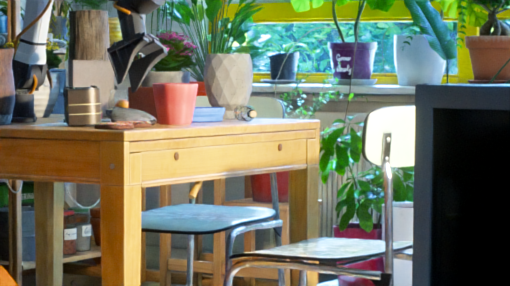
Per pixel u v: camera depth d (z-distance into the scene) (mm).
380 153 3288
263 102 4400
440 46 4876
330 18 6151
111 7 6125
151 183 3269
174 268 5672
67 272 6551
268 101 4386
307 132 3851
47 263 4387
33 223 5688
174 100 3477
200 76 5682
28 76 3727
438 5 5870
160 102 3493
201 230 4105
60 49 5693
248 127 3596
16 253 5558
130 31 3468
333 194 6018
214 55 3915
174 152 3342
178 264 5660
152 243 6701
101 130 3207
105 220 3218
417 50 5697
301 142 3833
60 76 5727
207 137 3449
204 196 6522
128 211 3200
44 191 4362
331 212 6034
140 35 3454
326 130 5241
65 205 6549
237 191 6424
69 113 3384
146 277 6314
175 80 4012
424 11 4920
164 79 4007
